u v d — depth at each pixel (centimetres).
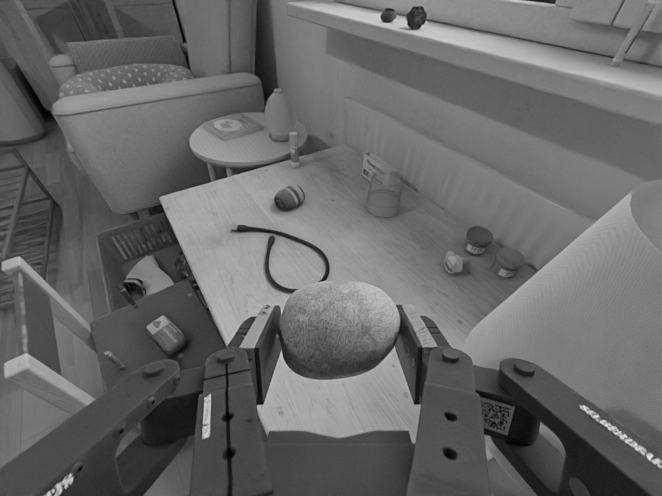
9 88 183.0
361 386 42.1
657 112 33.6
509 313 24.4
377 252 61.1
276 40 123.0
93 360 96.5
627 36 39.2
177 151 115.7
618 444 6.0
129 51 138.1
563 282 19.4
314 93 114.8
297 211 70.1
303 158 88.1
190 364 67.0
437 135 76.0
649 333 14.4
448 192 72.8
